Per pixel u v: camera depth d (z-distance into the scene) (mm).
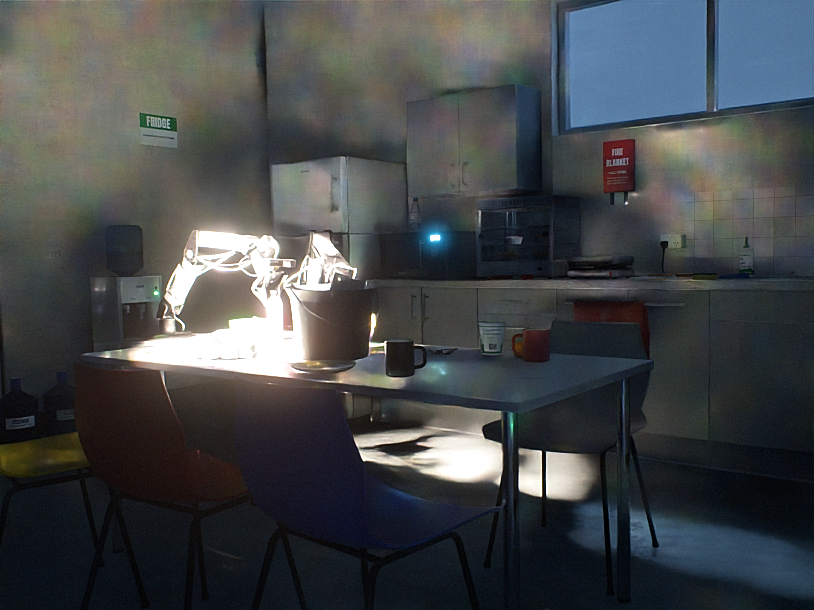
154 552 2893
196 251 3013
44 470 2320
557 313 4213
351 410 5019
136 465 1937
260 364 2470
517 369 2246
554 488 3570
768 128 4038
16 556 2883
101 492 3661
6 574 2718
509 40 4911
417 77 5357
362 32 5624
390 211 5276
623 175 4479
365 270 5092
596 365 2291
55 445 2607
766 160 4054
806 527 3005
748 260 3986
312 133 5987
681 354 3823
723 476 3700
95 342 5065
